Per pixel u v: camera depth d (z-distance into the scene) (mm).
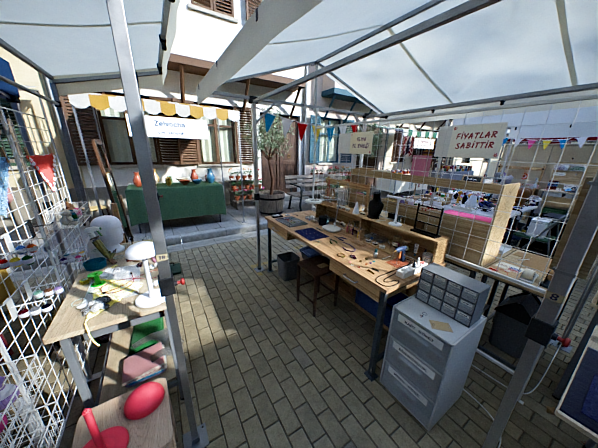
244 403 1438
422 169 1914
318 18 1234
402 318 1340
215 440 1252
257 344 1881
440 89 2486
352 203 2695
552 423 1370
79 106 2924
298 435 1282
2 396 678
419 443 1260
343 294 2289
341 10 1203
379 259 1746
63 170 4240
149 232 3940
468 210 3274
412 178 1958
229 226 4341
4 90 1673
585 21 1407
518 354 1784
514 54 1777
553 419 1390
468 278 1290
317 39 1644
